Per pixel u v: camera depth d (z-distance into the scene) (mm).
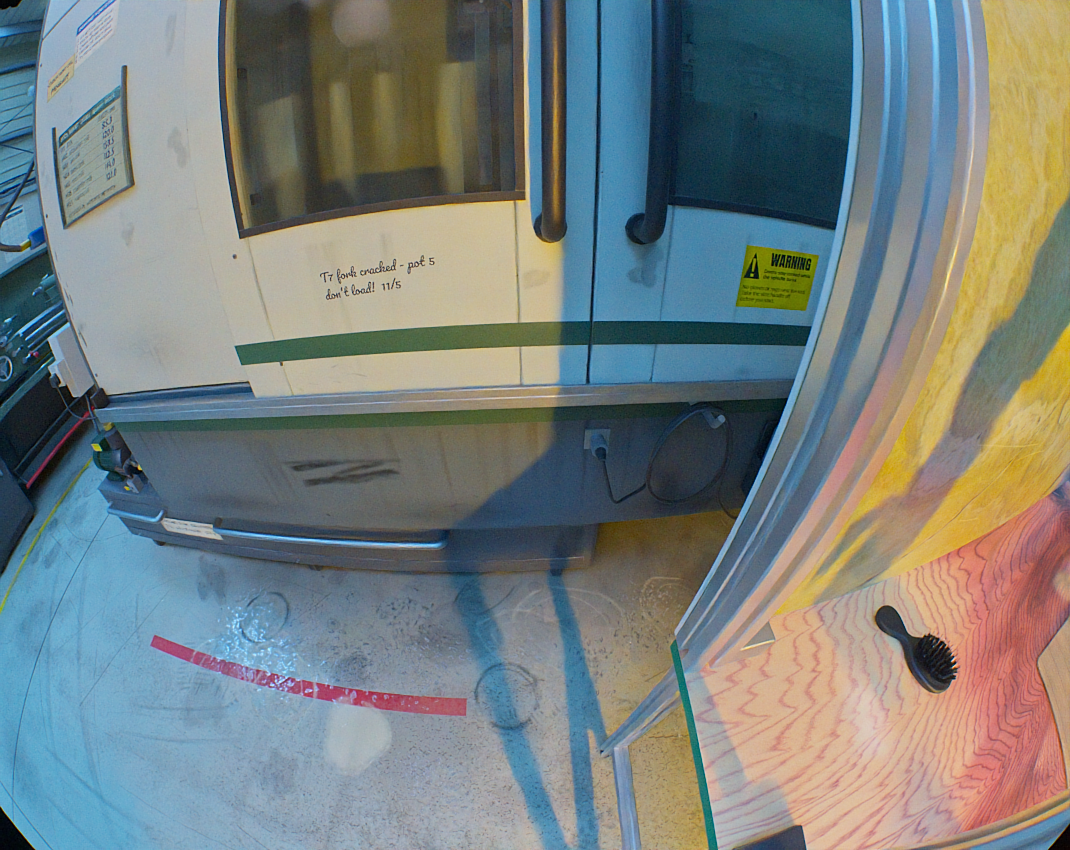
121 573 960
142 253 428
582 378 577
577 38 321
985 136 60
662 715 416
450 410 647
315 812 534
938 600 294
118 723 494
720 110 1360
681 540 1273
